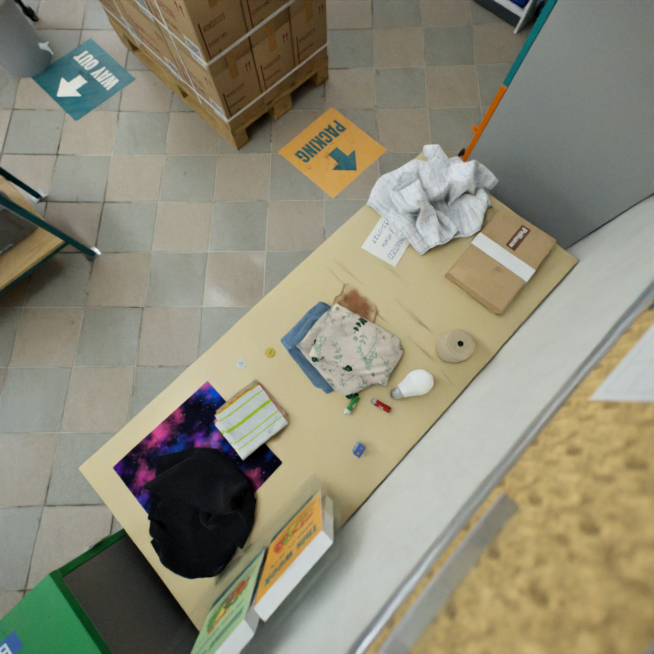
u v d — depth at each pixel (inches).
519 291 32.18
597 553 8.40
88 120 80.79
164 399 30.31
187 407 30.01
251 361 31.01
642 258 21.86
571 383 14.79
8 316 69.06
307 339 29.90
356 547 22.26
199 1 51.29
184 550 27.18
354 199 74.36
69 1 89.96
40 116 81.21
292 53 69.71
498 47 83.83
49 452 62.40
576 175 34.79
